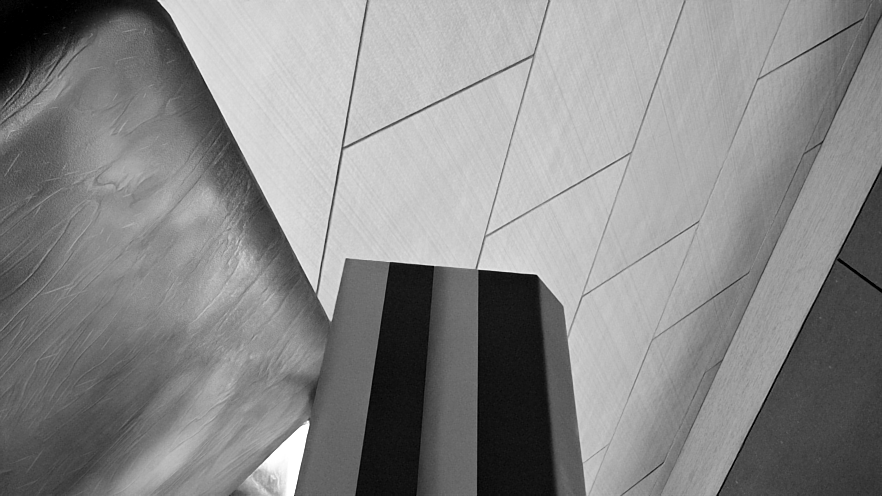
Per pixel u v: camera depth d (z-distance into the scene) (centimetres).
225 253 72.7
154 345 72.0
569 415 8.9
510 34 176.7
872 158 277.6
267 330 80.1
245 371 80.5
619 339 270.1
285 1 142.7
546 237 219.7
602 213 229.3
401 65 164.0
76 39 57.5
